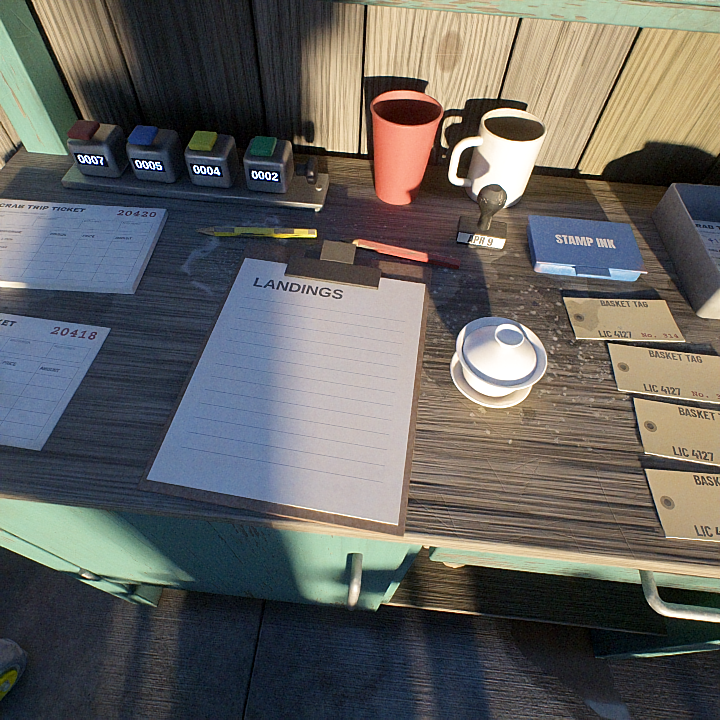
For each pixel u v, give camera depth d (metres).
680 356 0.501
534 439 0.440
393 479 0.407
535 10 0.424
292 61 0.613
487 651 1.140
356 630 1.155
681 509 0.405
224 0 0.565
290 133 0.693
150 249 0.558
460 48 0.583
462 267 0.570
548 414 0.456
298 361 0.475
